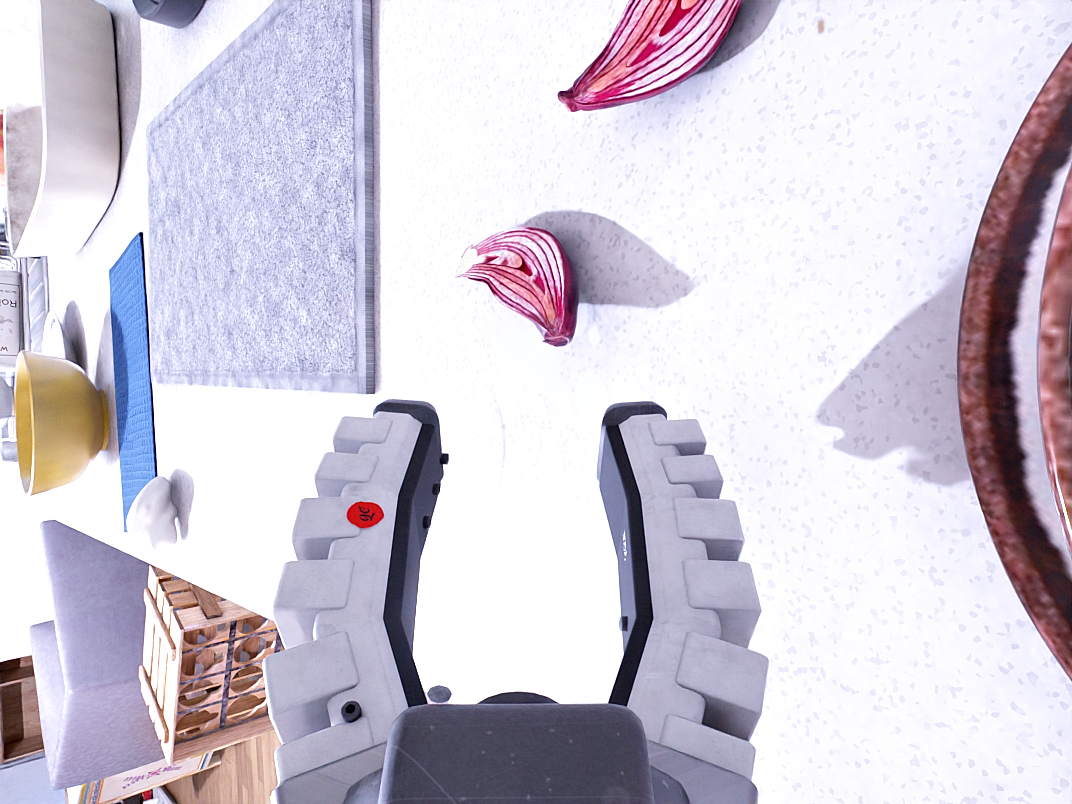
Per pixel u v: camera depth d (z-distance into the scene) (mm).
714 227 174
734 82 169
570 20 209
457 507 260
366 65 295
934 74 136
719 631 110
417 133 273
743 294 169
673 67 170
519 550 234
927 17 137
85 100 615
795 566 161
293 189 350
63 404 667
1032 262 112
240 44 399
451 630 266
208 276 453
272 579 398
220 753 3395
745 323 168
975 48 131
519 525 234
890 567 145
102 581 2455
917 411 140
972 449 115
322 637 107
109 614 2382
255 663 1993
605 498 153
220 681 1944
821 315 154
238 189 408
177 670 1783
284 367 366
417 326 277
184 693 2103
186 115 478
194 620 1790
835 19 150
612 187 199
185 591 2049
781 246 161
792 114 158
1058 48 121
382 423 143
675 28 167
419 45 270
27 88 796
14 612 3560
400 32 280
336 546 120
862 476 149
